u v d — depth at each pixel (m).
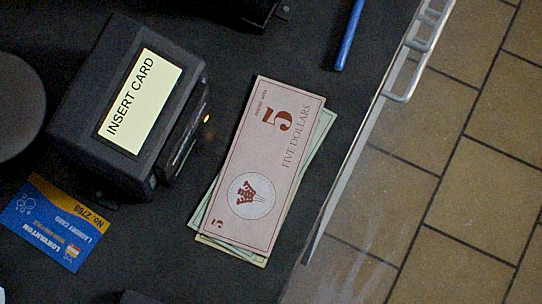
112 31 0.847
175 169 0.878
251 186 0.912
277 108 0.931
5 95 0.926
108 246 0.899
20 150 0.895
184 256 0.897
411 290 1.967
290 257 0.898
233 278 0.893
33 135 0.900
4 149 0.905
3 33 0.951
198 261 0.896
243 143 0.922
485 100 2.071
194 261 0.896
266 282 0.892
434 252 1.987
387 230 1.998
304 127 0.927
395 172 2.029
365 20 0.958
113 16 0.851
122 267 0.894
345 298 1.962
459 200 2.015
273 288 0.891
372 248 1.988
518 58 2.096
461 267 1.980
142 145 0.837
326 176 0.918
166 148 0.844
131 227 0.904
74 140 0.822
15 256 0.896
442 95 2.073
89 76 0.836
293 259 0.898
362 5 0.953
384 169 2.030
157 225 0.904
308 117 0.929
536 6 2.127
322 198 0.912
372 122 1.751
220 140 0.926
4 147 0.908
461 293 1.967
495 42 2.104
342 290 1.966
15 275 0.891
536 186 2.025
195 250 0.899
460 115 2.062
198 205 0.909
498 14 2.121
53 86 0.937
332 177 0.918
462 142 2.047
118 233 0.902
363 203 2.012
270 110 0.930
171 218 0.906
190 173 0.917
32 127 0.907
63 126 0.825
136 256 0.897
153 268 0.894
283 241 0.902
